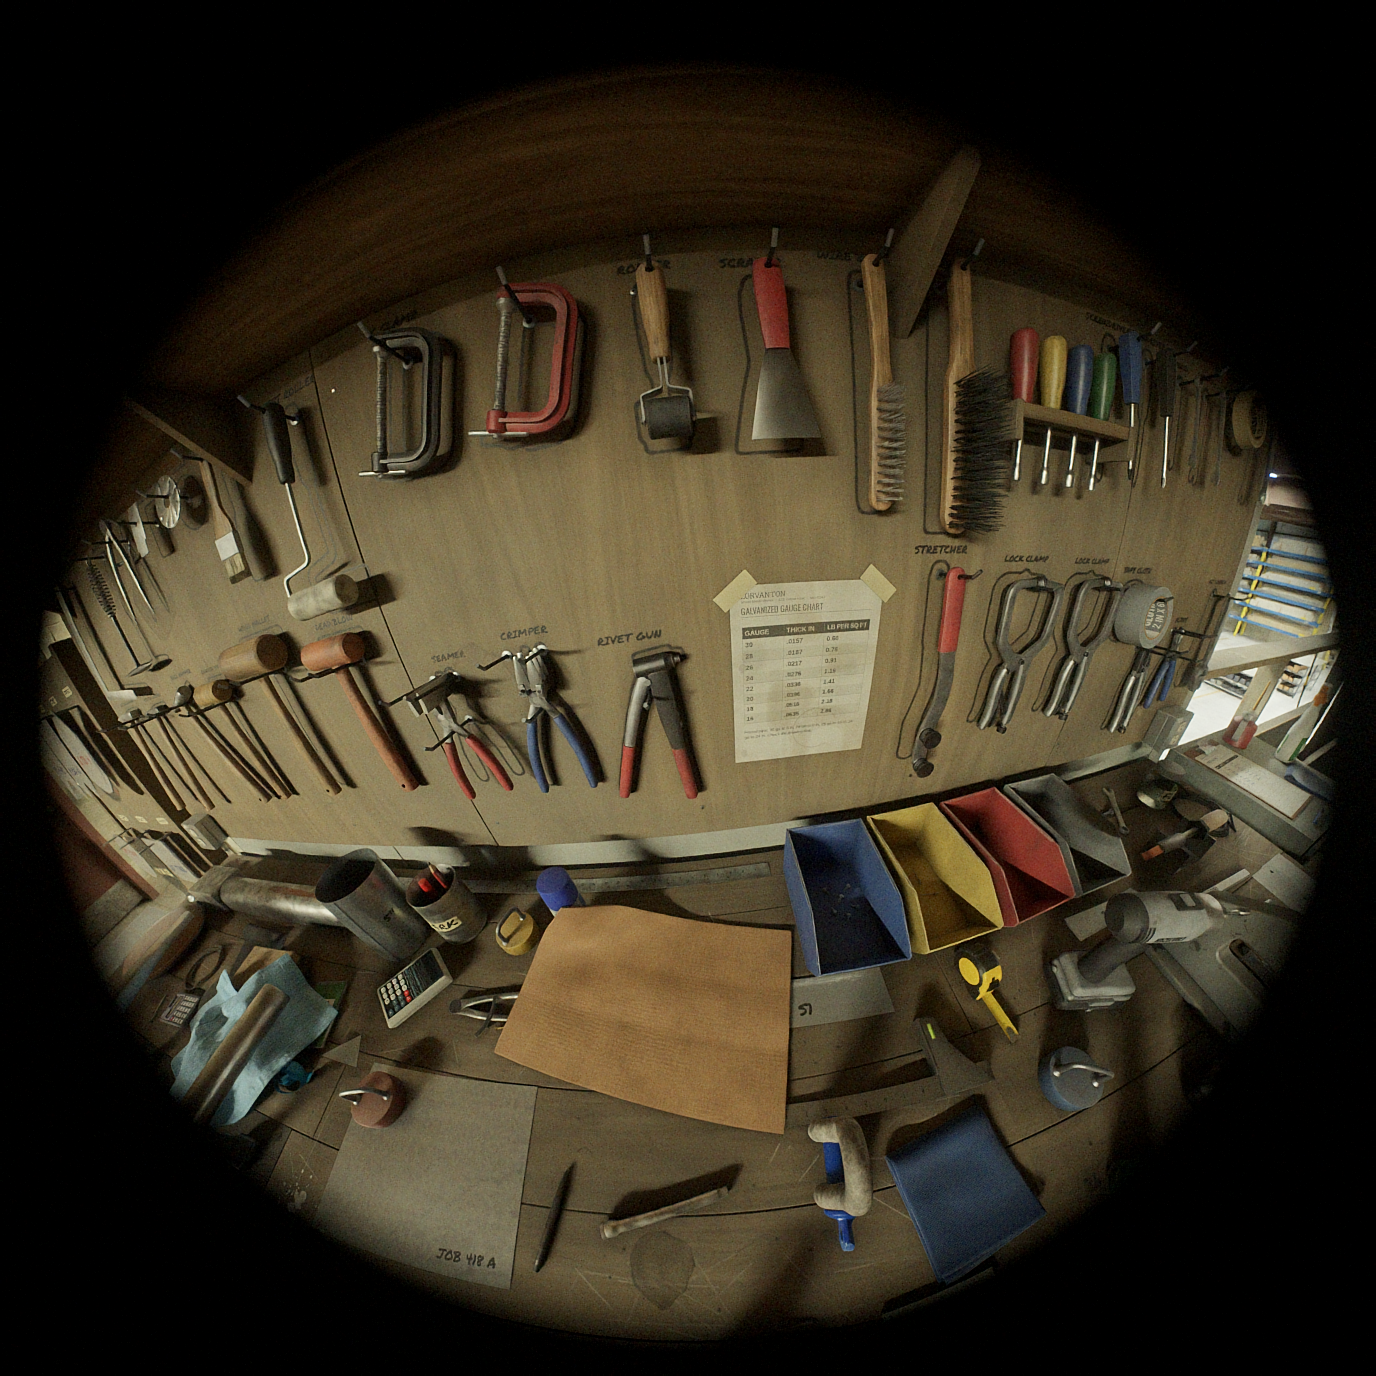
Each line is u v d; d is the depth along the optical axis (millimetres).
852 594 437
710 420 338
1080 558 406
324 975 456
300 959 447
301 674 451
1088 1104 197
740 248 245
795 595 436
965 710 533
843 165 151
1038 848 473
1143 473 333
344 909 426
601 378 311
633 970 497
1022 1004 340
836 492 377
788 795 600
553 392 291
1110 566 410
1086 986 288
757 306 254
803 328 288
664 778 570
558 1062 373
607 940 540
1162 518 363
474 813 601
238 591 374
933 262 202
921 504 381
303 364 252
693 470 364
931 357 295
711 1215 216
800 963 480
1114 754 669
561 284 257
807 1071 344
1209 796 532
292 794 580
